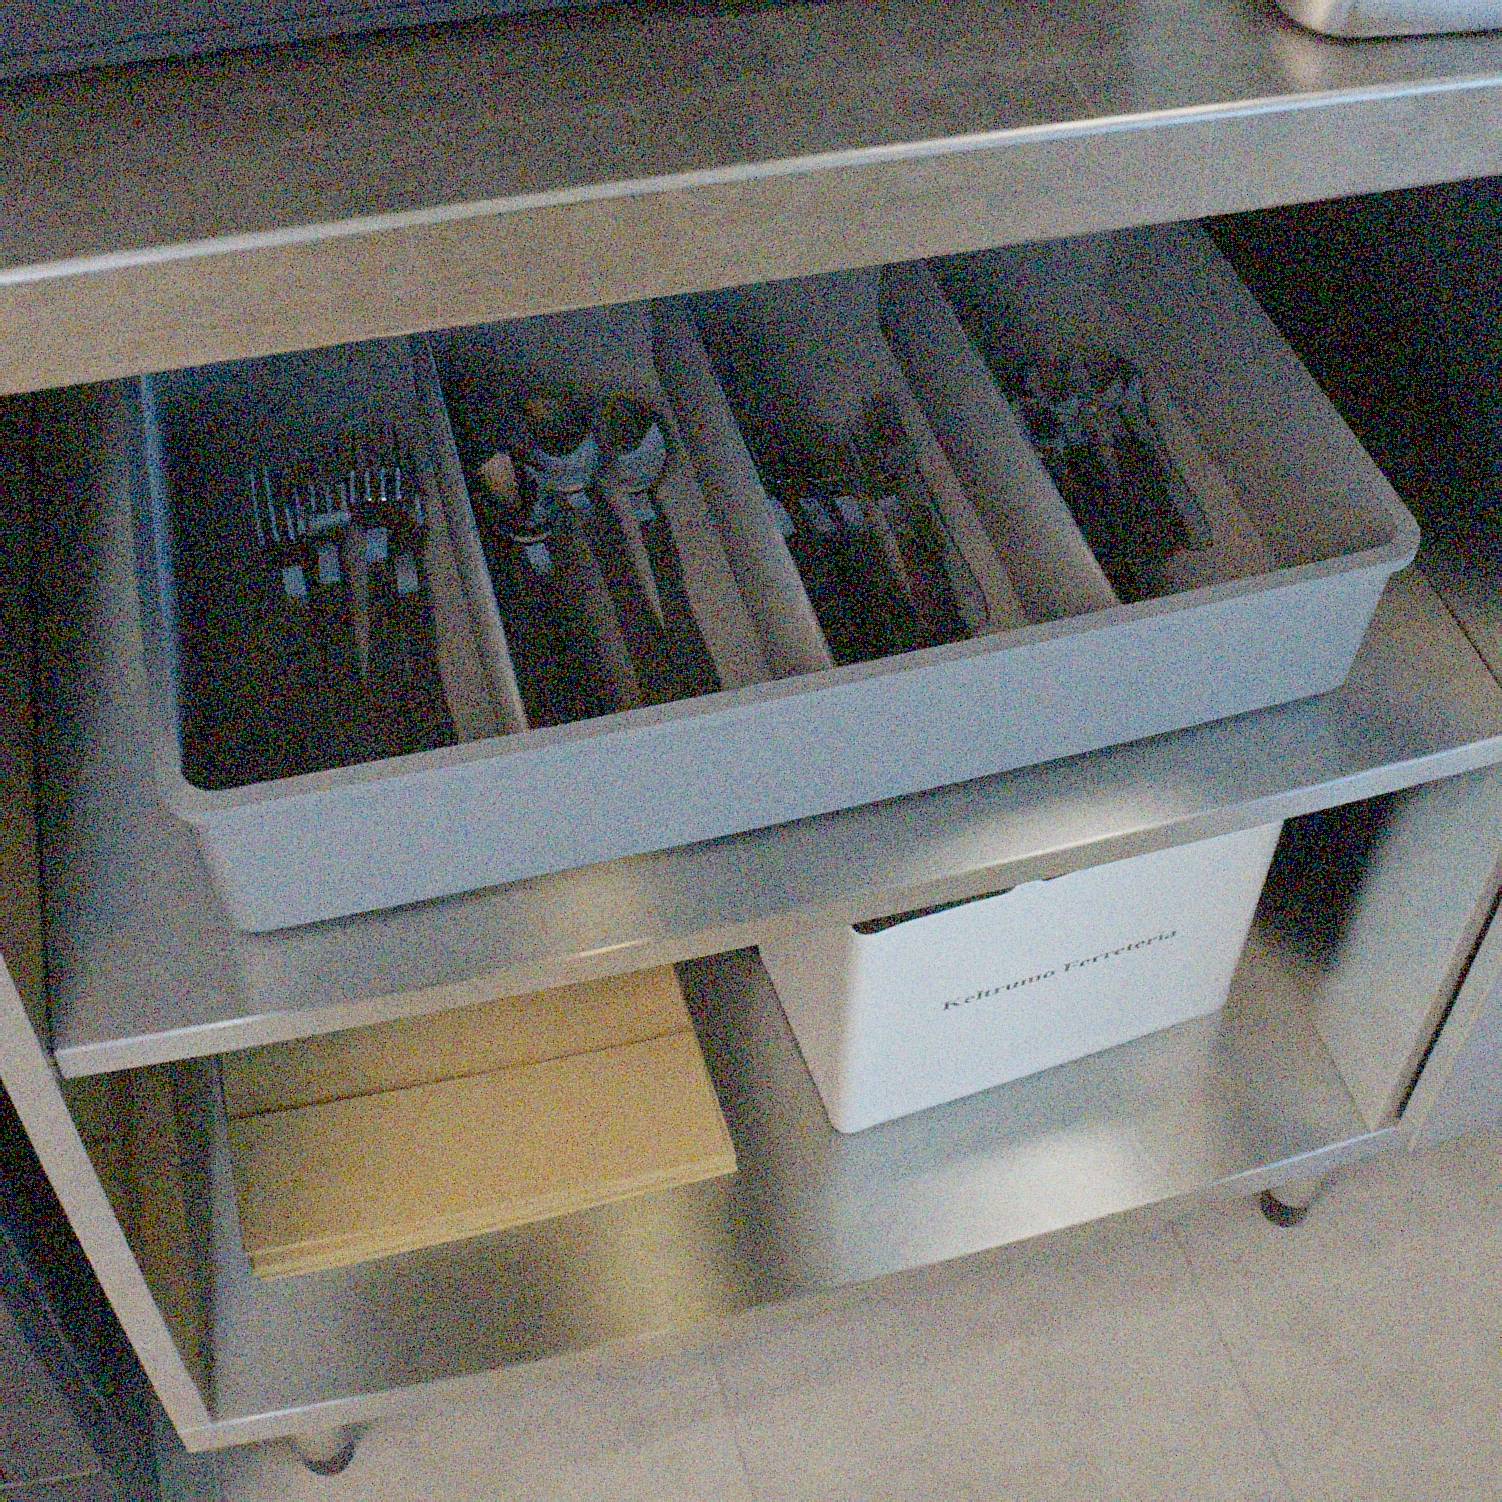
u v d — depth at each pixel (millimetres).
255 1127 1050
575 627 921
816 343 1085
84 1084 796
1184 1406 1155
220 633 902
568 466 983
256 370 988
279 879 763
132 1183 866
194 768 777
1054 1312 1201
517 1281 1017
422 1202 1026
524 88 571
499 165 542
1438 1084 1055
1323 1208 1263
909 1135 1101
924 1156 1091
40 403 1014
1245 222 1118
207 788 806
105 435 1000
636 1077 1095
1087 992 1098
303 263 521
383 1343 983
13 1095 727
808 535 975
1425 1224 1255
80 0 535
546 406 1002
